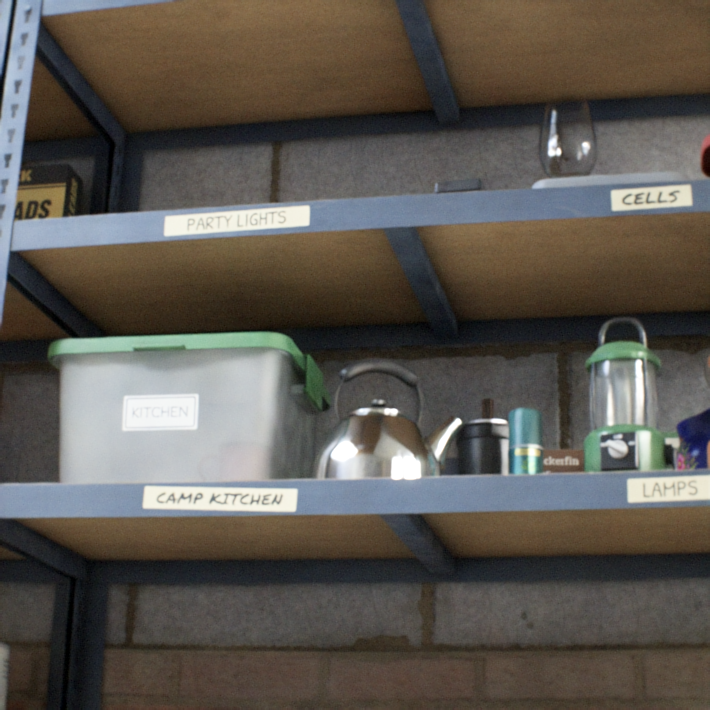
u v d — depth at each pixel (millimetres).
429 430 2279
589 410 2237
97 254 2103
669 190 1836
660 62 2265
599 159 2363
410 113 2448
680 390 2218
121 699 2242
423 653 2172
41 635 2301
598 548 2110
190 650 2245
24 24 2119
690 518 1922
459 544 2107
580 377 2256
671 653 2098
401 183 2421
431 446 1921
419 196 1904
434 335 2316
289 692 2194
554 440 2234
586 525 1973
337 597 2225
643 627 2118
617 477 1737
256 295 2236
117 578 2295
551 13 2147
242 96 2414
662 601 2125
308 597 2234
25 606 2322
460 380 2294
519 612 2162
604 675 2108
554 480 1752
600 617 2136
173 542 2159
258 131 2495
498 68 2304
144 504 1846
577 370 2261
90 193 2536
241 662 2223
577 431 2231
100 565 2308
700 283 2135
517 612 2163
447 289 2190
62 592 2309
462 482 1774
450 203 1892
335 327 2354
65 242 1990
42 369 2448
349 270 2133
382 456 1842
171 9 2167
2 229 2015
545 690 2119
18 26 2120
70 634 2266
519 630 2154
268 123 2496
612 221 1944
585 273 2115
